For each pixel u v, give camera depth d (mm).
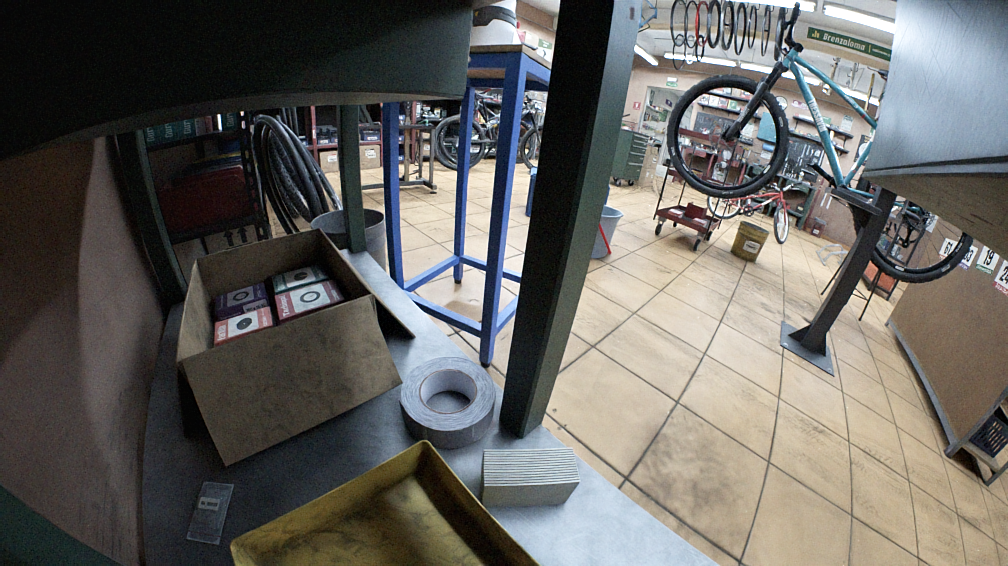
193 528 186
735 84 1221
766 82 1059
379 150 3368
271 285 604
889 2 896
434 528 273
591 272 1526
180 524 181
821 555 353
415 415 358
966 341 528
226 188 631
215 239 952
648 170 4467
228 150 1594
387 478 291
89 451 134
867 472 507
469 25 304
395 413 406
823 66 2868
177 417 293
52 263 139
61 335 142
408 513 283
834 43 1939
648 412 779
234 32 157
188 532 177
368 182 2764
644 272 1610
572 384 857
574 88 197
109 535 103
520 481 279
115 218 310
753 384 888
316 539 232
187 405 316
